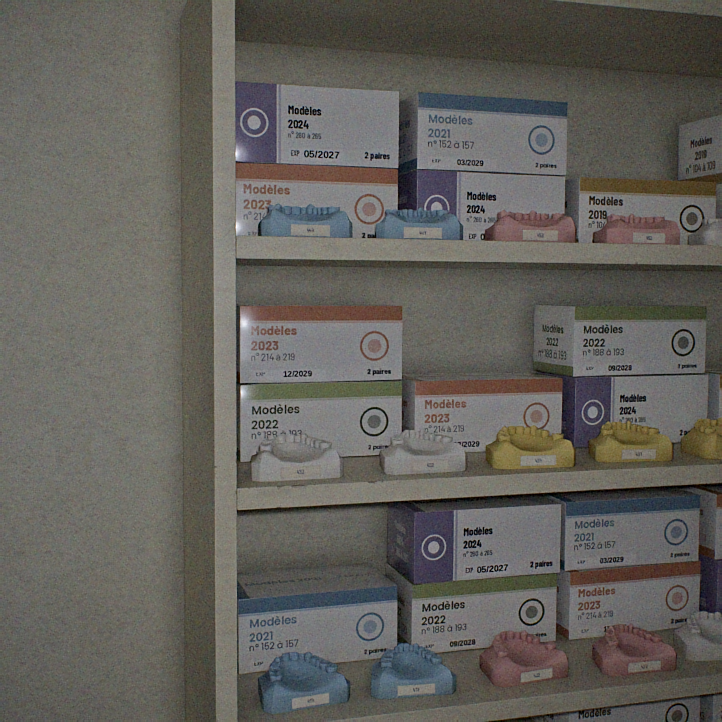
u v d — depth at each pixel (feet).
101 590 3.264
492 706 2.885
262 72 3.289
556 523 3.338
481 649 3.303
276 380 3.043
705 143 3.536
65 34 3.109
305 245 2.632
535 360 3.563
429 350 3.524
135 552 3.286
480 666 3.130
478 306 3.564
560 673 3.059
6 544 3.170
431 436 2.970
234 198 2.571
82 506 3.228
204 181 2.701
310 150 3.025
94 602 3.261
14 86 3.079
